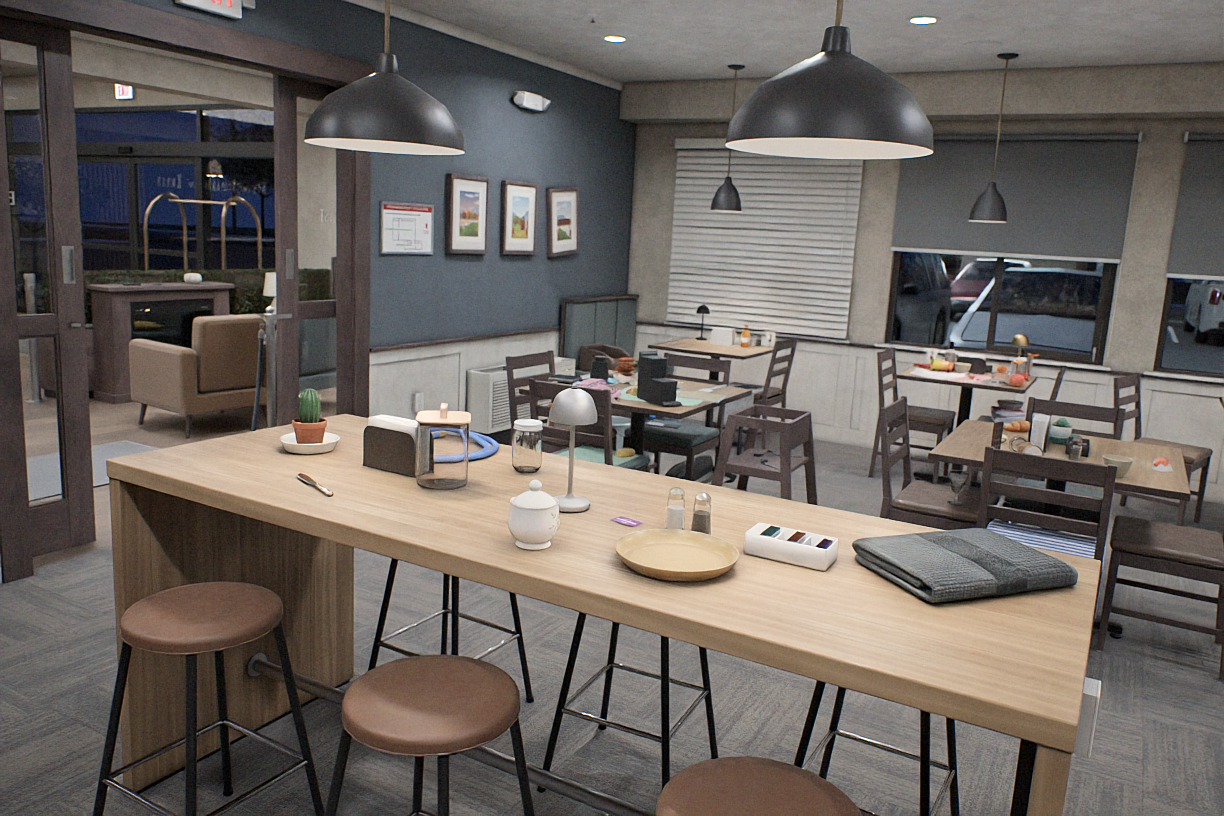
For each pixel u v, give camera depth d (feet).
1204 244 19.386
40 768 8.349
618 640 11.613
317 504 6.655
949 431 20.648
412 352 18.740
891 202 22.462
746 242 24.226
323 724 9.326
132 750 7.935
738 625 4.969
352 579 10.009
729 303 24.690
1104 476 10.275
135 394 21.362
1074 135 20.196
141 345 20.982
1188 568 11.423
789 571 5.825
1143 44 17.030
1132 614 11.810
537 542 5.931
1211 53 17.455
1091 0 14.310
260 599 7.032
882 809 8.424
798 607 5.259
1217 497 19.873
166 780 8.274
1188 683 11.287
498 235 20.779
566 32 18.724
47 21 12.003
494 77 19.912
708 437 16.837
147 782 8.107
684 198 24.988
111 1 12.495
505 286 21.265
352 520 6.346
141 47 23.240
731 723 9.774
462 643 11.294
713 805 4.786
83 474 13.640
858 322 23.237
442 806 5.383
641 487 7.566
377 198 17.381
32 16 11.732
